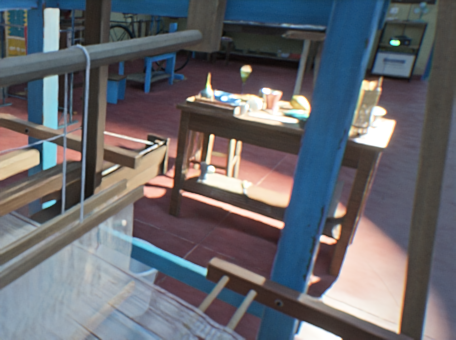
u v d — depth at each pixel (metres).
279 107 2.579
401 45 7.091
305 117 2.323
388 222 2.852
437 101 0.897
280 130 2.275
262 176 3.508
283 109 2.565
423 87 6.800
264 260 2.431
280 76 7.432
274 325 1.226
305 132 1.046
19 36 4.824
